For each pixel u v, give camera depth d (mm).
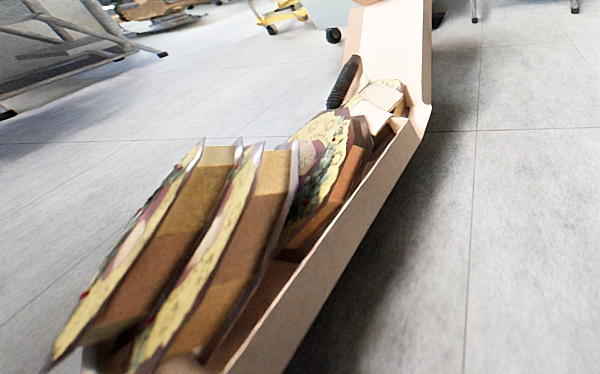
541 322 267
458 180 434
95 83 1123
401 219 386
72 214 481
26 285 374
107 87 1059
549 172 424
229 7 2703
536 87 647
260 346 212
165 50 1468
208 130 672
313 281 256
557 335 257
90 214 475
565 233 339
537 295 287
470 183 426
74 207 496
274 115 694
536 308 277
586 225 344
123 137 698
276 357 219
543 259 316
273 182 301
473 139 515
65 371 283
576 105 565
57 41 1209
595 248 319
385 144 460
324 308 302
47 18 1013
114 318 232
